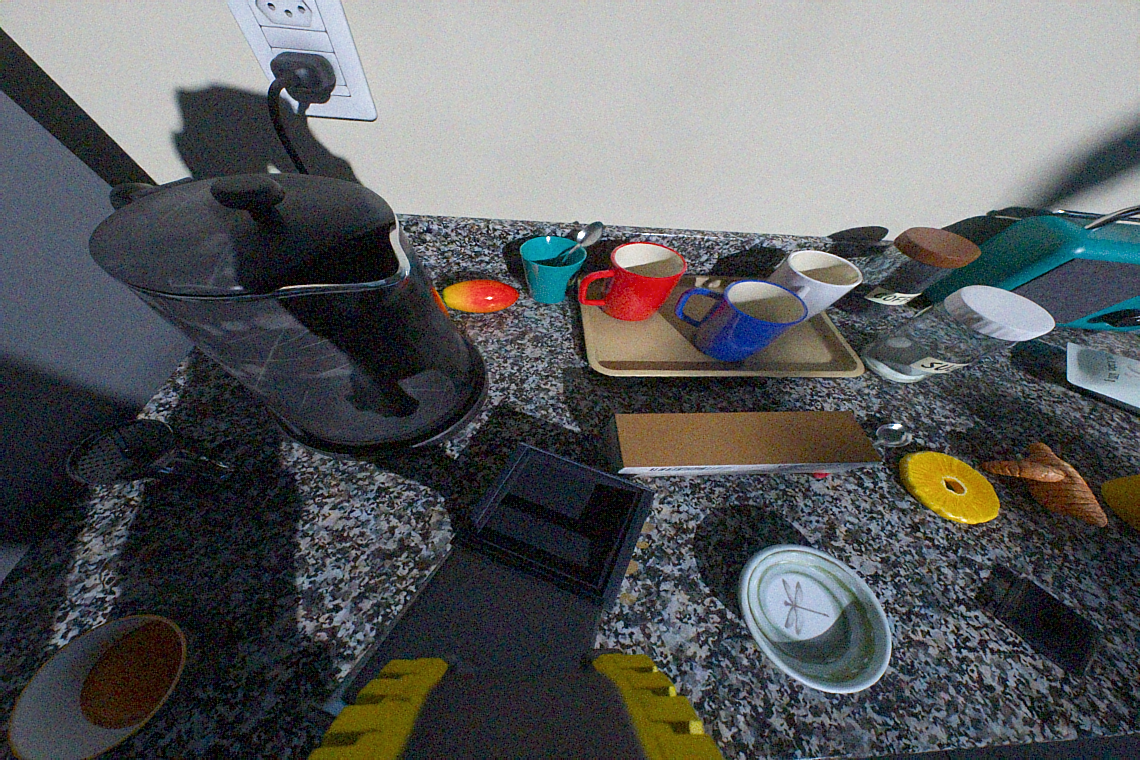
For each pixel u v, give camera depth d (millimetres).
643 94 311
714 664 235
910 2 261
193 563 247
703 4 259
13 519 256
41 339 268
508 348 394
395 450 288
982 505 312
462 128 333
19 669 208
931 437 365
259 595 239
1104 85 313
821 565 266
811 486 320
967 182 397
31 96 302
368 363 203
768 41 280
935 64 296
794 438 287
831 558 262
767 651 224
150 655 198
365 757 68
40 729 168
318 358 185
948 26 274
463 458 310
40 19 259
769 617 247
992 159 373
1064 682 244
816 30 274
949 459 339
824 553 264
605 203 411
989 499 316
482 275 471
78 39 269
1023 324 307
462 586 209
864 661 230
